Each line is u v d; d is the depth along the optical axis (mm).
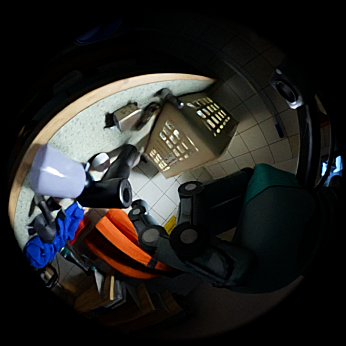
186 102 266
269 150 395
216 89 373
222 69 250
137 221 62
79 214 271
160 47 242
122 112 143
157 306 234
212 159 278
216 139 264
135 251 425
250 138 453
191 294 541
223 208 55
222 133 287
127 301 254
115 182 157
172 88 197
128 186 187
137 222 61
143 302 245
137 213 67
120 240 400
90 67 181
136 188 652
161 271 477
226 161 719
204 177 919
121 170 206
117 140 240
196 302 394
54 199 105
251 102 300
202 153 292
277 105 196
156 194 704
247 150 523
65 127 68
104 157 205
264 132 358
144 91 146
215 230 62
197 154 311
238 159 624
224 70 250
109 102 108
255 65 118
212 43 126
